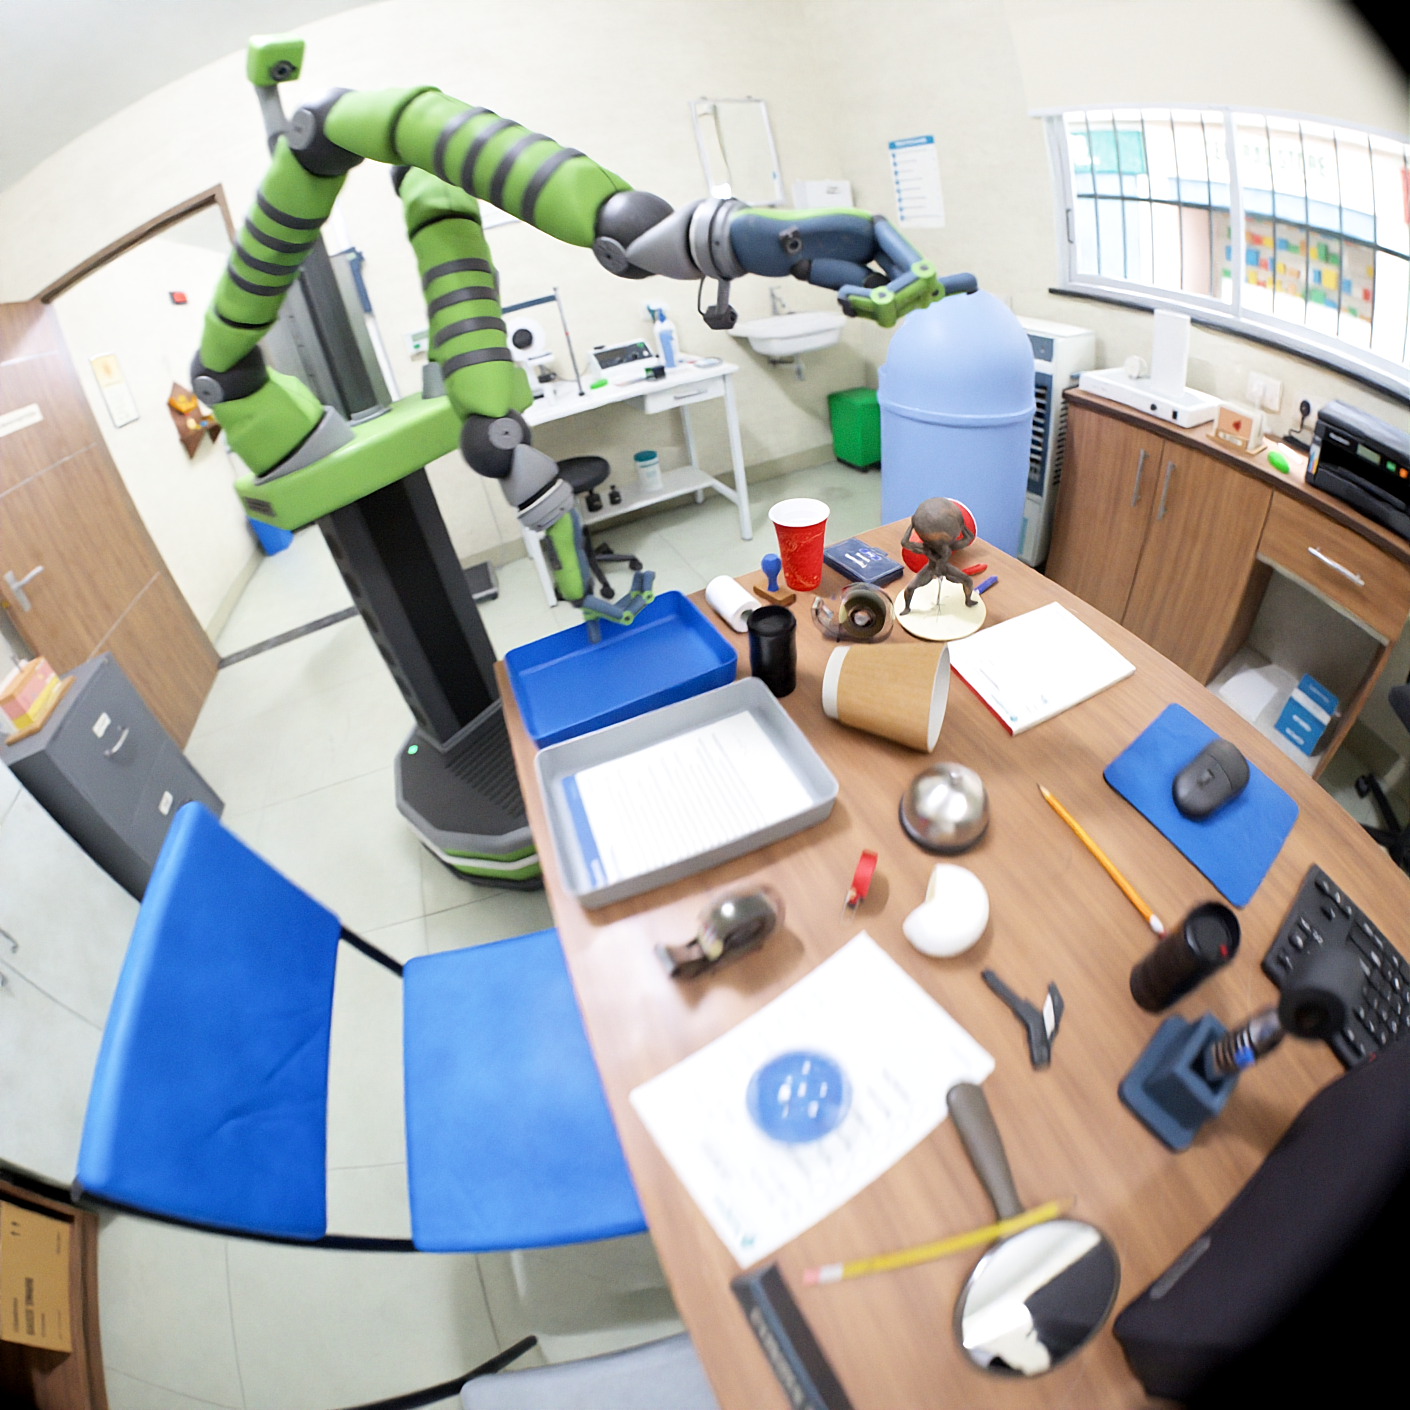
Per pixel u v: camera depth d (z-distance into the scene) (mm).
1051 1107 217
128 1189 196
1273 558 746
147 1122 253
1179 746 380
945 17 1099
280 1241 287
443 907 1308
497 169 375
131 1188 199
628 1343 457
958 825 389
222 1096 336
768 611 601
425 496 1186
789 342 2224
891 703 472
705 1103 302
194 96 1316
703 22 1649
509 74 1660
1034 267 1476
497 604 2483
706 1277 201
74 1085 698
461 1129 525
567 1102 541
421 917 1294
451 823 1194
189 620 2519
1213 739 365
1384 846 418
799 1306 170
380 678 2220
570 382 2376
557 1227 411
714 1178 257
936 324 1139
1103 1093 205
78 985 884
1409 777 451
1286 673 935
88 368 2088
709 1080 316
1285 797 276
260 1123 352
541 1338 476
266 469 743
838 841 449
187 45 1052
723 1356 151
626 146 1940
